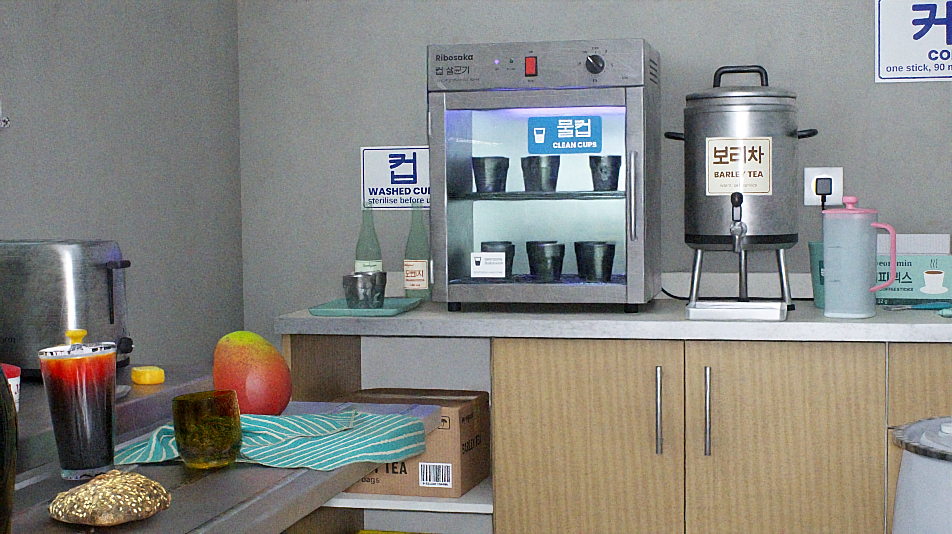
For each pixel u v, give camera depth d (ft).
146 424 6.233
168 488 5.082
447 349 11.480
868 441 9.117
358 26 11.519
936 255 10.127
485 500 9.976
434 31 11.378
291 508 4.945
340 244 11.668
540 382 9.585
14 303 6.762
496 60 9.823
